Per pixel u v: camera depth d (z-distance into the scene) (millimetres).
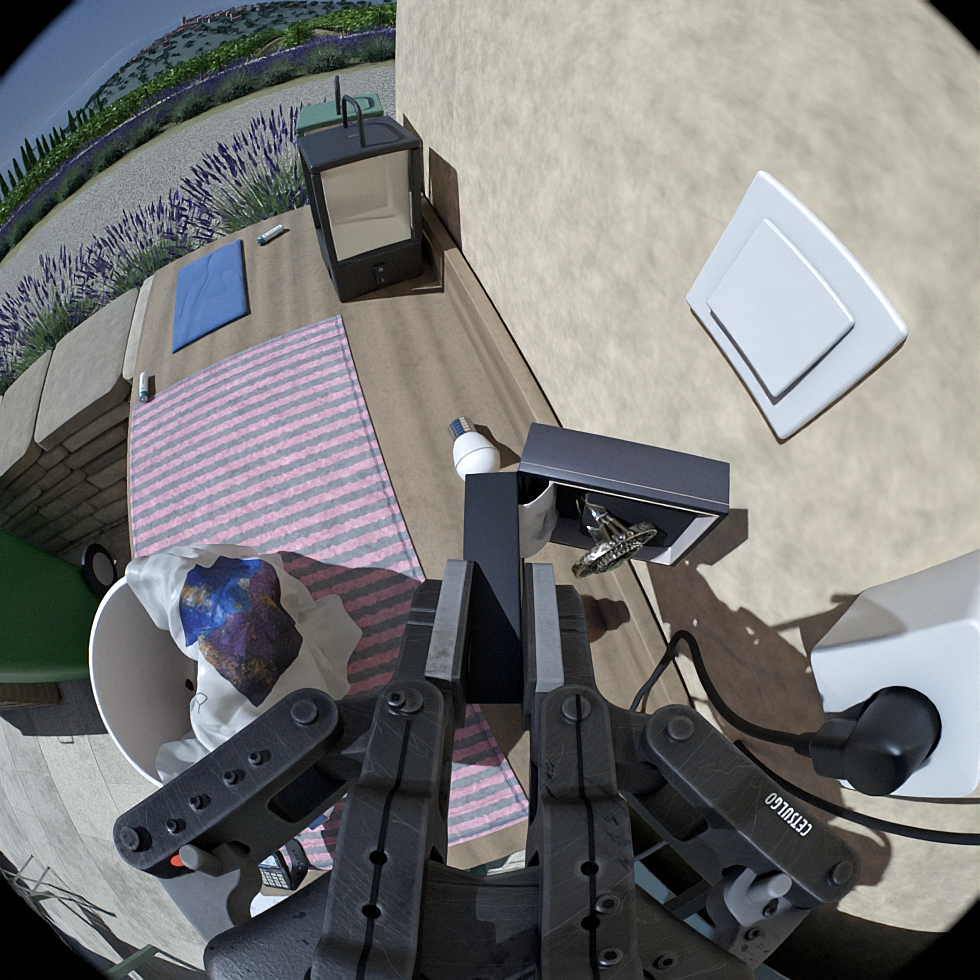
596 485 108
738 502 197
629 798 63
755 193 109
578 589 388
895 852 61
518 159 261
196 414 410
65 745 657
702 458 109
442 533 395
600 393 298
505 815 294
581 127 183
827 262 96
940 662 56
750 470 182
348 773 62
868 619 99
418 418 438
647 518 124
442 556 387
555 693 67
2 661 305
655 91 123
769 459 168
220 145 976
